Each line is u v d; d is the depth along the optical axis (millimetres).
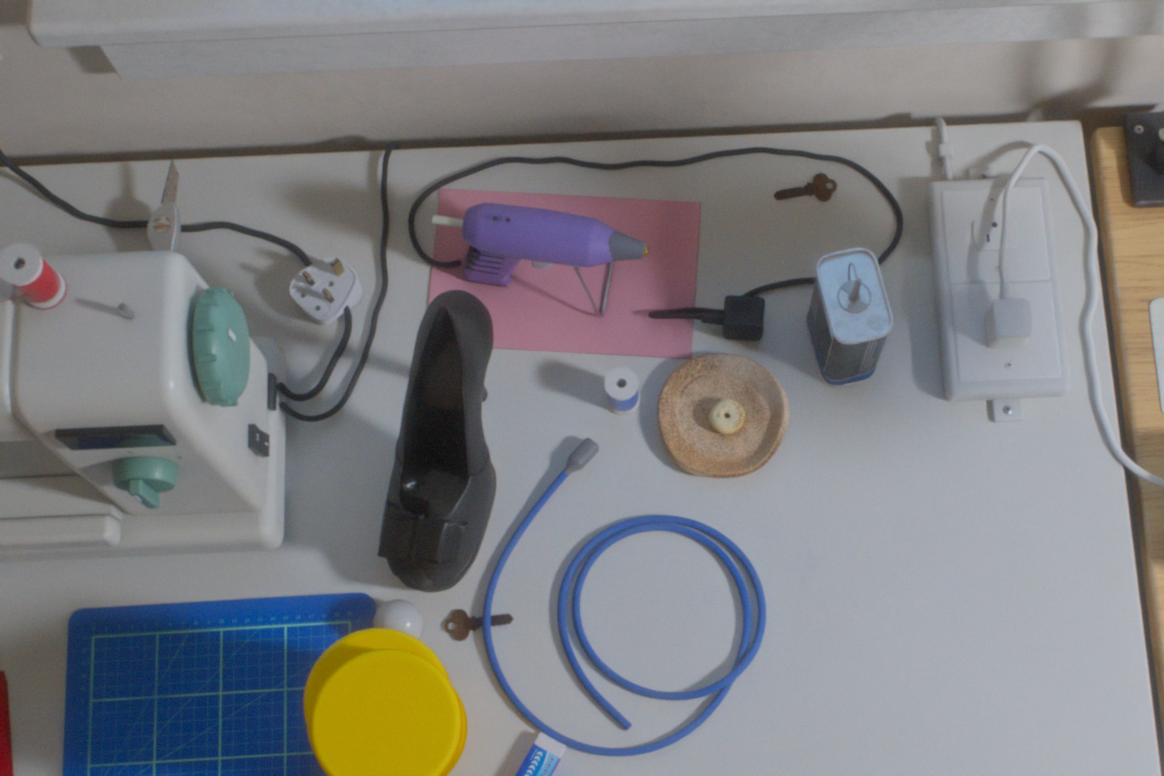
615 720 1234
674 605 1257
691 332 1313
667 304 1320
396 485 1216
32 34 1127
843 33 1232
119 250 1336
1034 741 1228
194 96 1316
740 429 1288
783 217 1341
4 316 1018
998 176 1350
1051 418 1295
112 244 1338
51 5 1125
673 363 1309
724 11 1136
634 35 1221
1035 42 1293
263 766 1223
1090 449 1288
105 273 1025
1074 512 1275
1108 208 1359
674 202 1343
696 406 1293
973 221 1312
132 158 1415
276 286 1327
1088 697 1237
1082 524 1272
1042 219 1313
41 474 1209
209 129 1371
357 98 1331
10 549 1209
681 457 1275
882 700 1237
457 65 1287
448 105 1349
